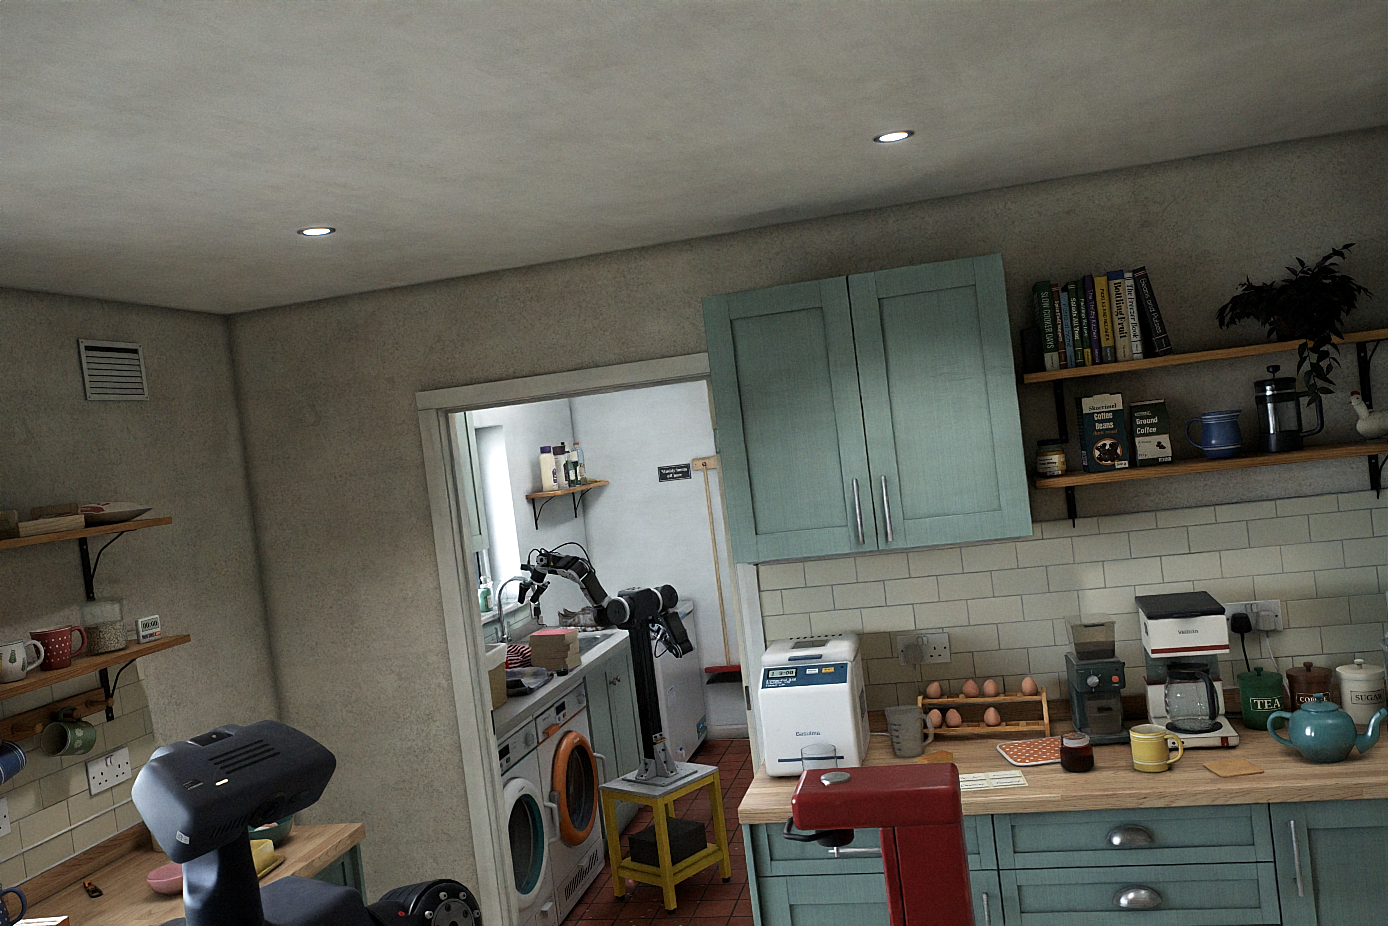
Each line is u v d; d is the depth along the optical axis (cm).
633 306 338.8
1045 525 315.0
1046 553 315.4
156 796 103.6
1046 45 189.4
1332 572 299.4
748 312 298.7
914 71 194.9
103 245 250.7
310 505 366.5
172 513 333.6
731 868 476.4
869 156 254.8
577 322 342.9
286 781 109.8
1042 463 300.7
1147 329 296.2
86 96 159.2
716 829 461.5
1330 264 292.0
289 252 282.5
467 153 212.1
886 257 321.5
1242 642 303.2
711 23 160.3
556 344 344.8
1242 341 302.0
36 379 289.6
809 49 176.7
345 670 366.9
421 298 353.8
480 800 357.2
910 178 284.6
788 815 273.3
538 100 185.6
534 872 412.2
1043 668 317.3
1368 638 298.4
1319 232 296.4
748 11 157.5
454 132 197.7
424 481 357.1
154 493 327.1
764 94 197.6
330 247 282.5
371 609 363.7
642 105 195.3
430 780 362.4
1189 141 281.1
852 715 288.9
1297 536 300.8
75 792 285.8
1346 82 240.4
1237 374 302.7
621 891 456.0
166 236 249.4
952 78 201.8
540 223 284.4
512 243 306.3
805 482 298.6
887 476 293.0
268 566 371.1
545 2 145.7
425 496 357.3
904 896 144.6
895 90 205.0
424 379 355.1
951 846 142.8
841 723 289.2
